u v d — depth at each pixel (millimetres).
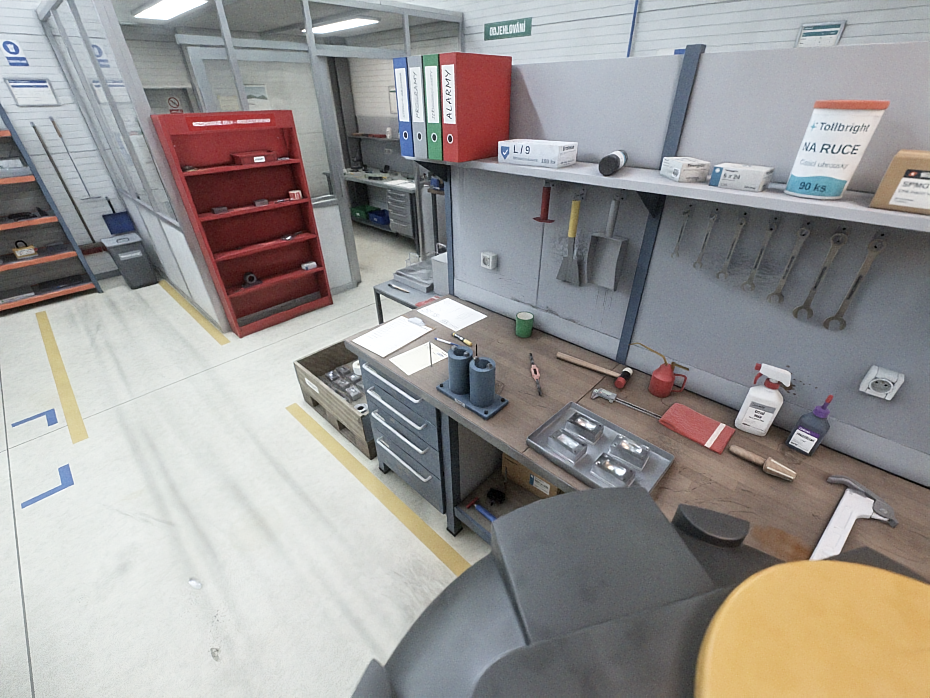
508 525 685
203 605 1682
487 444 1841
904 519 1019
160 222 3621
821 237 1048
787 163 1037
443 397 1453
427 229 4937
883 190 804
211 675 1476
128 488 2191
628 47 3255
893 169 783
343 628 1606
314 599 1700
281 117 3139
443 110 1366
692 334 1475
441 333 1841
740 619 493
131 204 4325
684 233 1273
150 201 3515
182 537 1944
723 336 1322
